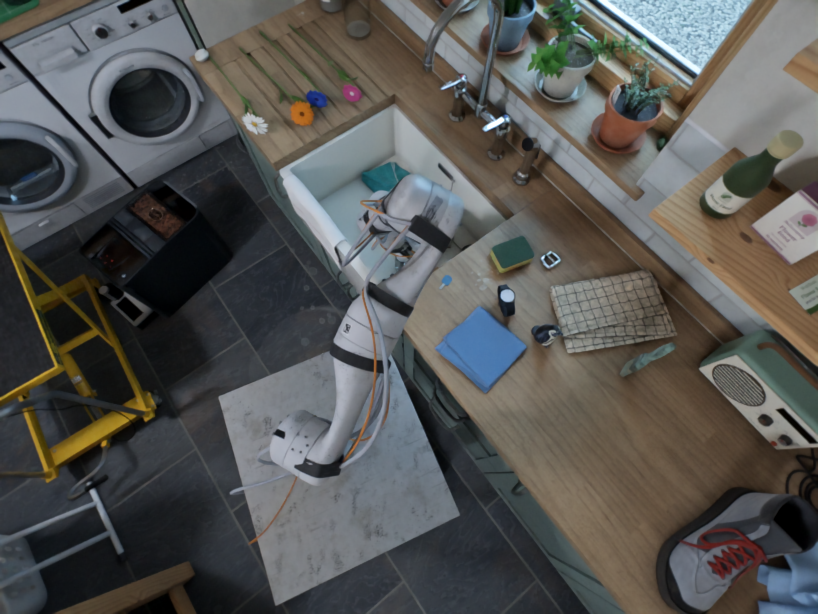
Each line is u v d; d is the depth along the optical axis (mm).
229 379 1955
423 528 926
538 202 1231
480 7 1260
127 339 2024
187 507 1765
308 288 2116
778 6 640
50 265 2164
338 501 945
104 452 1710
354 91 1328
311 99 1326
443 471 1813
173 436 1867
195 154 2377
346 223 1510
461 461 1827
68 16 1592
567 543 1193
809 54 474
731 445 992
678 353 1071
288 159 1311
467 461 1827
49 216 2129
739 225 742
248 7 1943
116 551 1692
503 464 1245
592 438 999
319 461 665
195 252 1927
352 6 1527
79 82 1776
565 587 1662
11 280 1437
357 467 970
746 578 898
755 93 728
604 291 1113
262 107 1360
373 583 1668
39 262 2170
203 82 2097
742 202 698
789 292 695
